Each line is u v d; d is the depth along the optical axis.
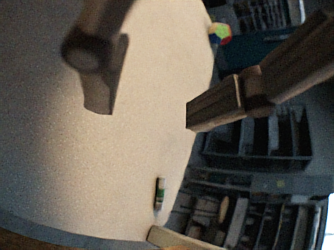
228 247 1.657
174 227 1.847
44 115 0.104
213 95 0.062
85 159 0.134
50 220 0.097
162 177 0.221
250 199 1.787
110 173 0.157
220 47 2.902
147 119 0.206
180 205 1.958
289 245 1.122
